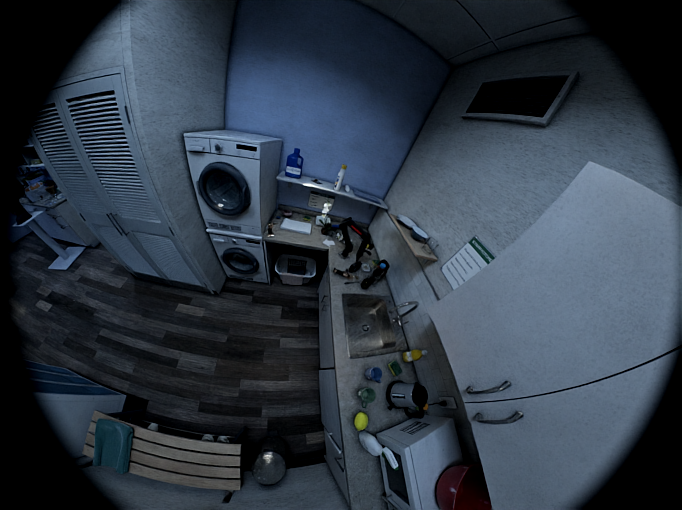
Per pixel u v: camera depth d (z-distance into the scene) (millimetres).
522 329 229
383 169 1431
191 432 441
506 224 491
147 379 538
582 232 127
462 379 336
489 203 573
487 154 555
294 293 1897
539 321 196
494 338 292
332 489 376
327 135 1117
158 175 449
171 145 457
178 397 610
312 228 1580
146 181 427
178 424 468
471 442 333
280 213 1571
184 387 692
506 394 204
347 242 1296
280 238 1292
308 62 626
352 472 338
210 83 472
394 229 1418
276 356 1280
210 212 952
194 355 916
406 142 1213
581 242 130
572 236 148
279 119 937
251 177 841
